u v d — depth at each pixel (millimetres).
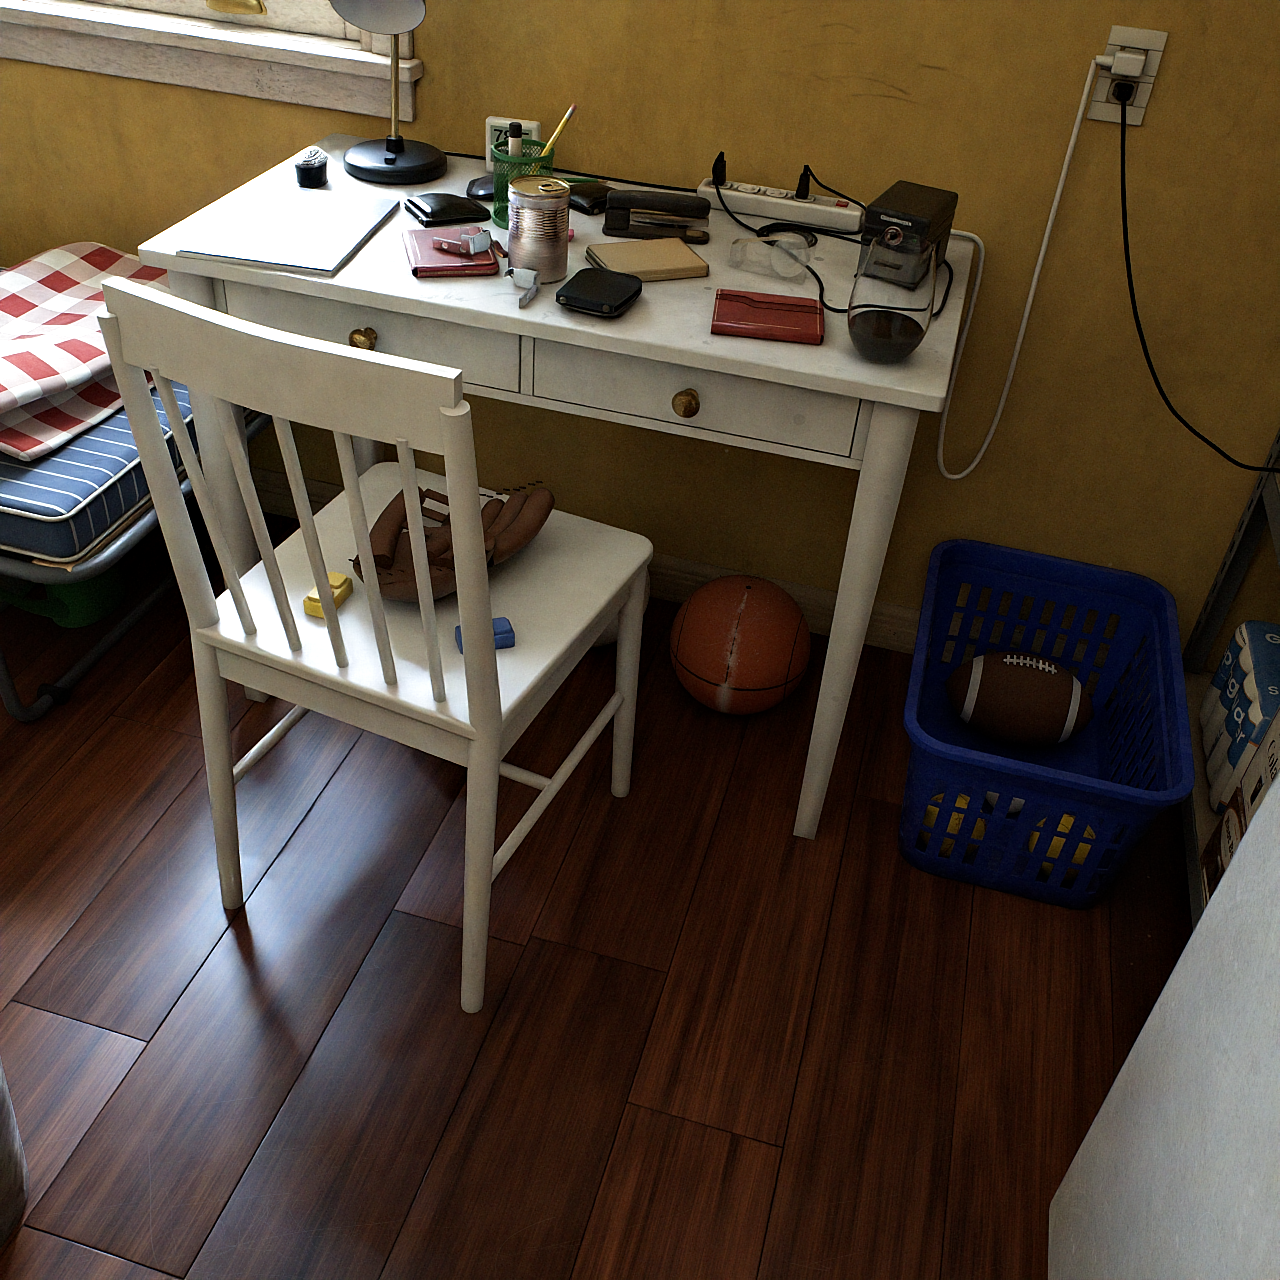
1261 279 1748
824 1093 1544
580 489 2258
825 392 1463
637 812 1899
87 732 1953
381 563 1522
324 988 1614
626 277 1531
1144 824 1668
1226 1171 911
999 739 2031
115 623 2169
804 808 1845
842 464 1513
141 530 1786
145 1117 1458
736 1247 1386
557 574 1582
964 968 1710
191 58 1971
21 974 1600
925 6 1666
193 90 2016
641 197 1669
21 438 1733
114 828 1803
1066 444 1963
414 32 1868
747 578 2011
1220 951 1030
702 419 1527
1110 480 1977
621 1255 1371
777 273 1637
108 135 2104
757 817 1908
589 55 1819
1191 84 1635
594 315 1493
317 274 1531
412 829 1840
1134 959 1742
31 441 1739
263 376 1123
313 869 1768
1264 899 958
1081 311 1839
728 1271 1365
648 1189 1432
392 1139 1458
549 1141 1470
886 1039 1612
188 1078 1501
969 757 1643
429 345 1570
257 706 2028
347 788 1897
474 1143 1462
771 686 1971
